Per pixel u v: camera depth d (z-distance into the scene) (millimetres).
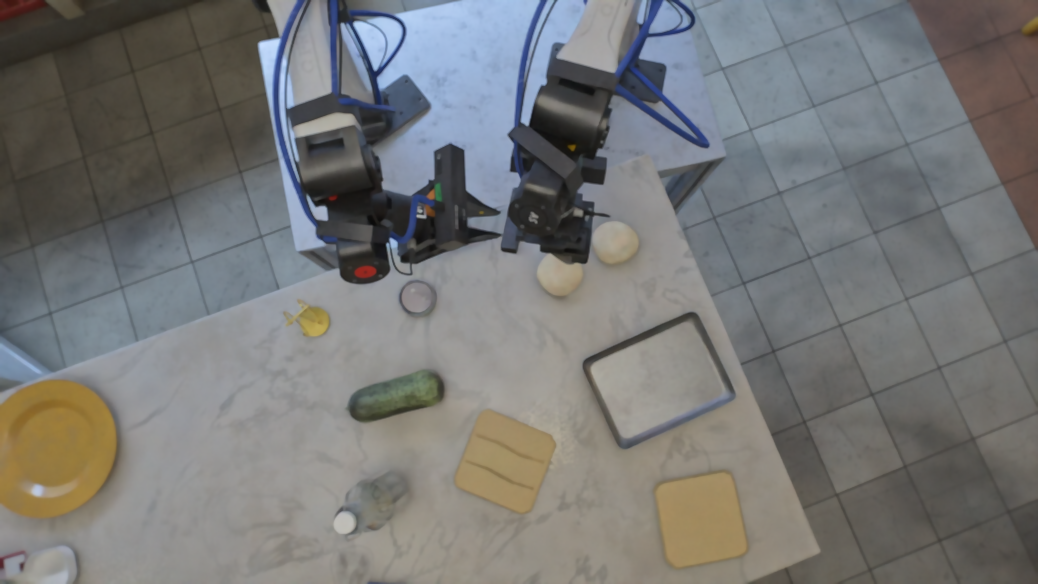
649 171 1154
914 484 1885
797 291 1972
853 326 1956
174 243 1989
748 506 1065
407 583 1045
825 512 1872
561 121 739
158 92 2065
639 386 1093
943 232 2001
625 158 1197
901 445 1902
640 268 1127
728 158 2036
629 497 1067
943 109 2063
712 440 1082
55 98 2066
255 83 2072
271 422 1084
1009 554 1855
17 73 2074
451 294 1119
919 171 2032
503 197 1185
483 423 1077
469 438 1077
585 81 730
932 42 2100
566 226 867
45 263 1978
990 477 1888
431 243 880
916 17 2118
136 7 2038
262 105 2060
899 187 2023
